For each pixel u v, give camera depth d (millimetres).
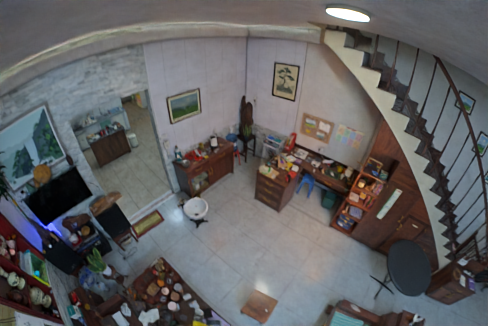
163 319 1407
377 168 2185
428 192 1585
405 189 1826
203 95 3161
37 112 1189
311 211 3348
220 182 3967
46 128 1353
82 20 643
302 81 3055
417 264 1529
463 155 1515
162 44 2136
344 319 1468
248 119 4094
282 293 2149
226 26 2780
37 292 766
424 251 1802
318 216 3247
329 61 2555
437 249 1606
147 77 2214
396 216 2046
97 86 1724
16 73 715
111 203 2119
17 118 970
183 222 3102
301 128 3538
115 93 1957
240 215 3282
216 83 3266
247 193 3727
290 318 1843
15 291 484
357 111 2644
